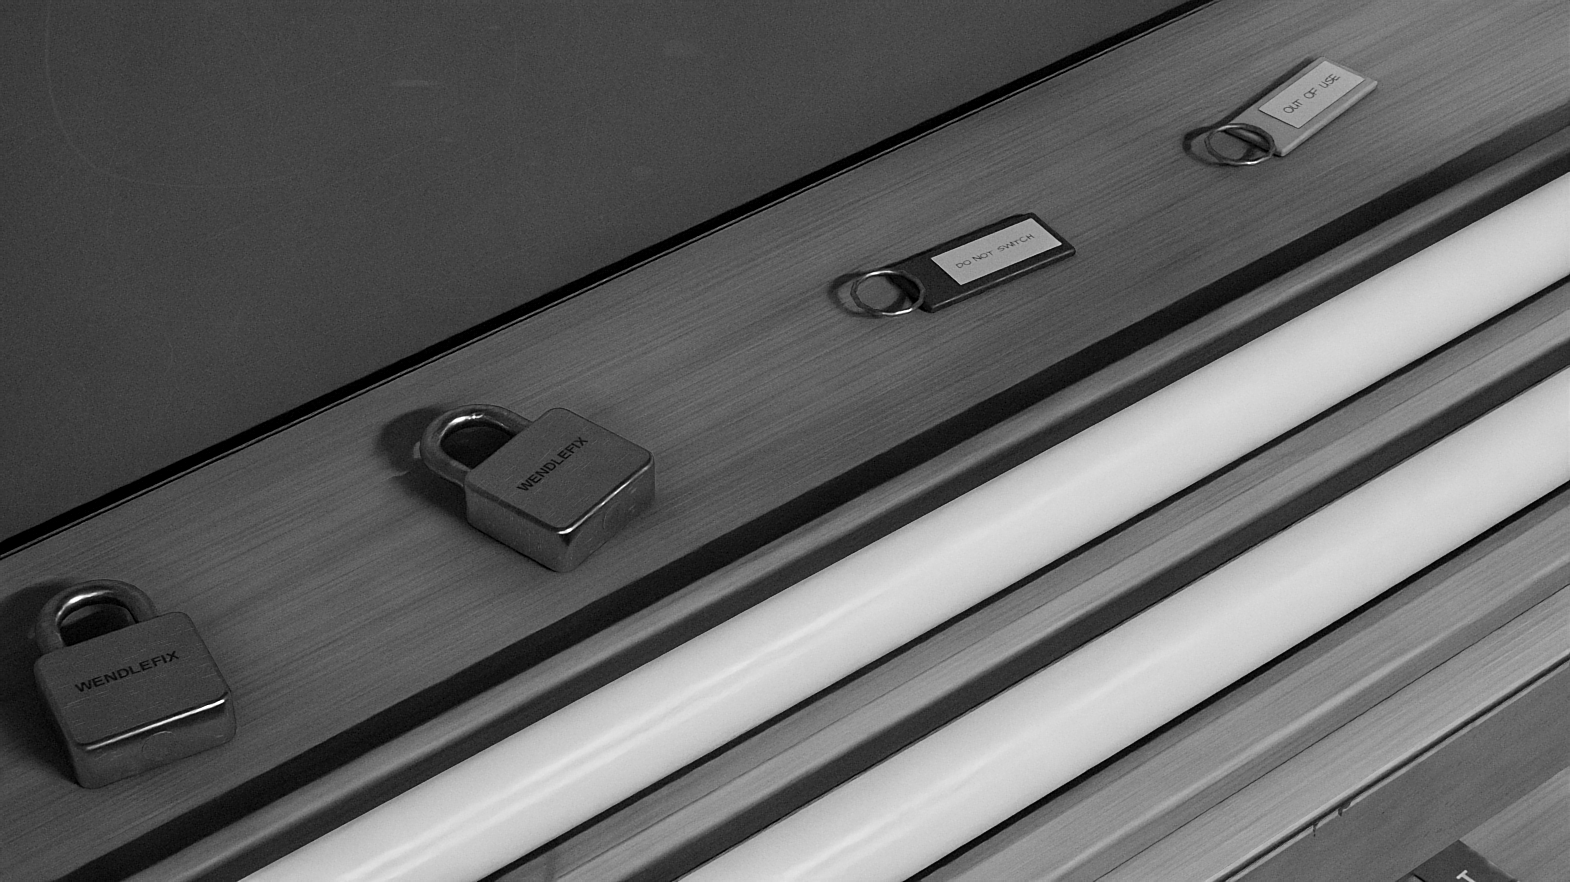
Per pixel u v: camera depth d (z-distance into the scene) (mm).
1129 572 790
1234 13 1009
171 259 812
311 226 837
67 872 728
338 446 843
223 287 828
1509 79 981
